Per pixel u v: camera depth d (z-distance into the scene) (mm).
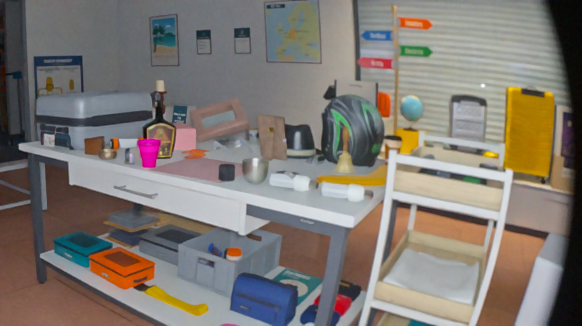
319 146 4406
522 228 2049
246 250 2040
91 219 3325
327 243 2539
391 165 956
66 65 6201
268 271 1849
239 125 1957
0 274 2434
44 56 5937
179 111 2265
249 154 1720
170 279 1913
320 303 1049
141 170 1523
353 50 3889
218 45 5299
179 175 1420
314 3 4116
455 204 807
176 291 1799
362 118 1345
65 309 2039
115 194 1713
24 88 5920
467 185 786
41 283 2313
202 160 1627
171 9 5797
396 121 3076
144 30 6278
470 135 2570
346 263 2222
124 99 2019
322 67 4214
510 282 1517
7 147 3938
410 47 2819
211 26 5326
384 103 3387
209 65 5473
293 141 1610
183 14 5649
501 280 1573
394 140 1346
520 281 1483
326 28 4074
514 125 2060
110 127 1986
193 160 1633
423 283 998
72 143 1939
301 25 4311
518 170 2070
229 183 1299
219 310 1611
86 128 1901
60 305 2079
